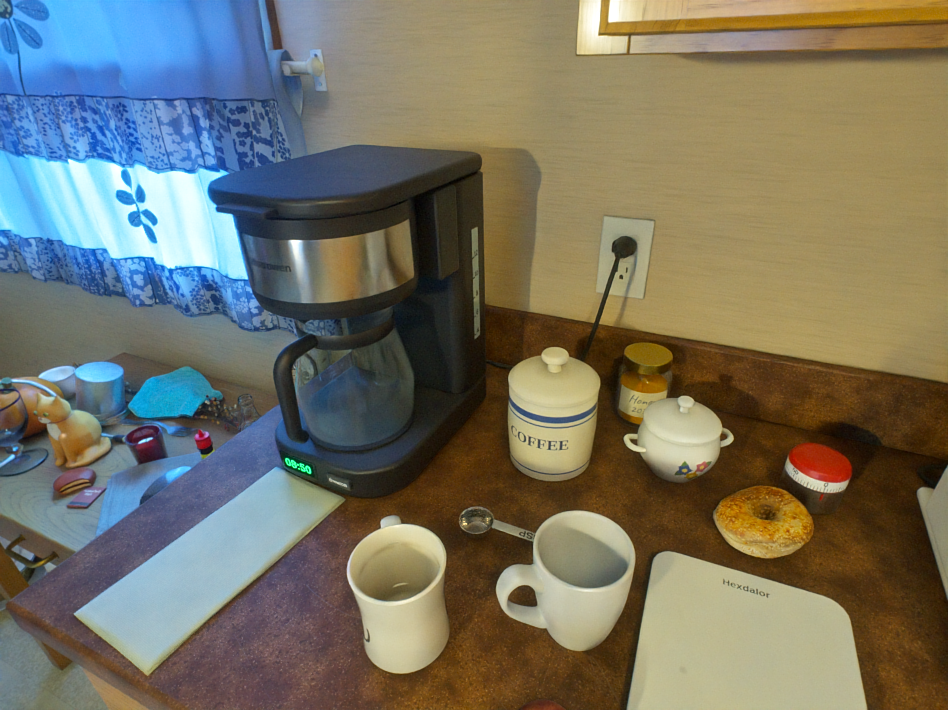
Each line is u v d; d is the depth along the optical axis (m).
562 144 0.722
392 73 0.776
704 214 0.688
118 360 1.388
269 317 1.064
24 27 0.898
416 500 0.642
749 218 0.669
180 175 0.983
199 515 0.629
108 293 1.244
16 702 1.343
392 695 0.450
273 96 0.773
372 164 0.589
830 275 0.660
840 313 0.675
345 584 0.543
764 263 0.685
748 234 0.677
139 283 1.160
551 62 0.681
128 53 0.814
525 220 0.794
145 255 1.136
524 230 0.802
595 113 0.687
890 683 0.452
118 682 0.482
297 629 0.502
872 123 0.578
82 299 1.423
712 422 0.628
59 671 1.406
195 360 1.335
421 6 0.716
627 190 0.714
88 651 0.491
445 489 0.657
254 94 0.789
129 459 1.048
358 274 0.517
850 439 0.725
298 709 0.442
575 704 0.441
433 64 0.745
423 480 0.671
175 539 0.598
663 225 0.715
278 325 1.063
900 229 0.610
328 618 0.511
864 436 0.713
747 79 0.605
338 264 0.505
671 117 0.653
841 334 0.686
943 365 0.655
